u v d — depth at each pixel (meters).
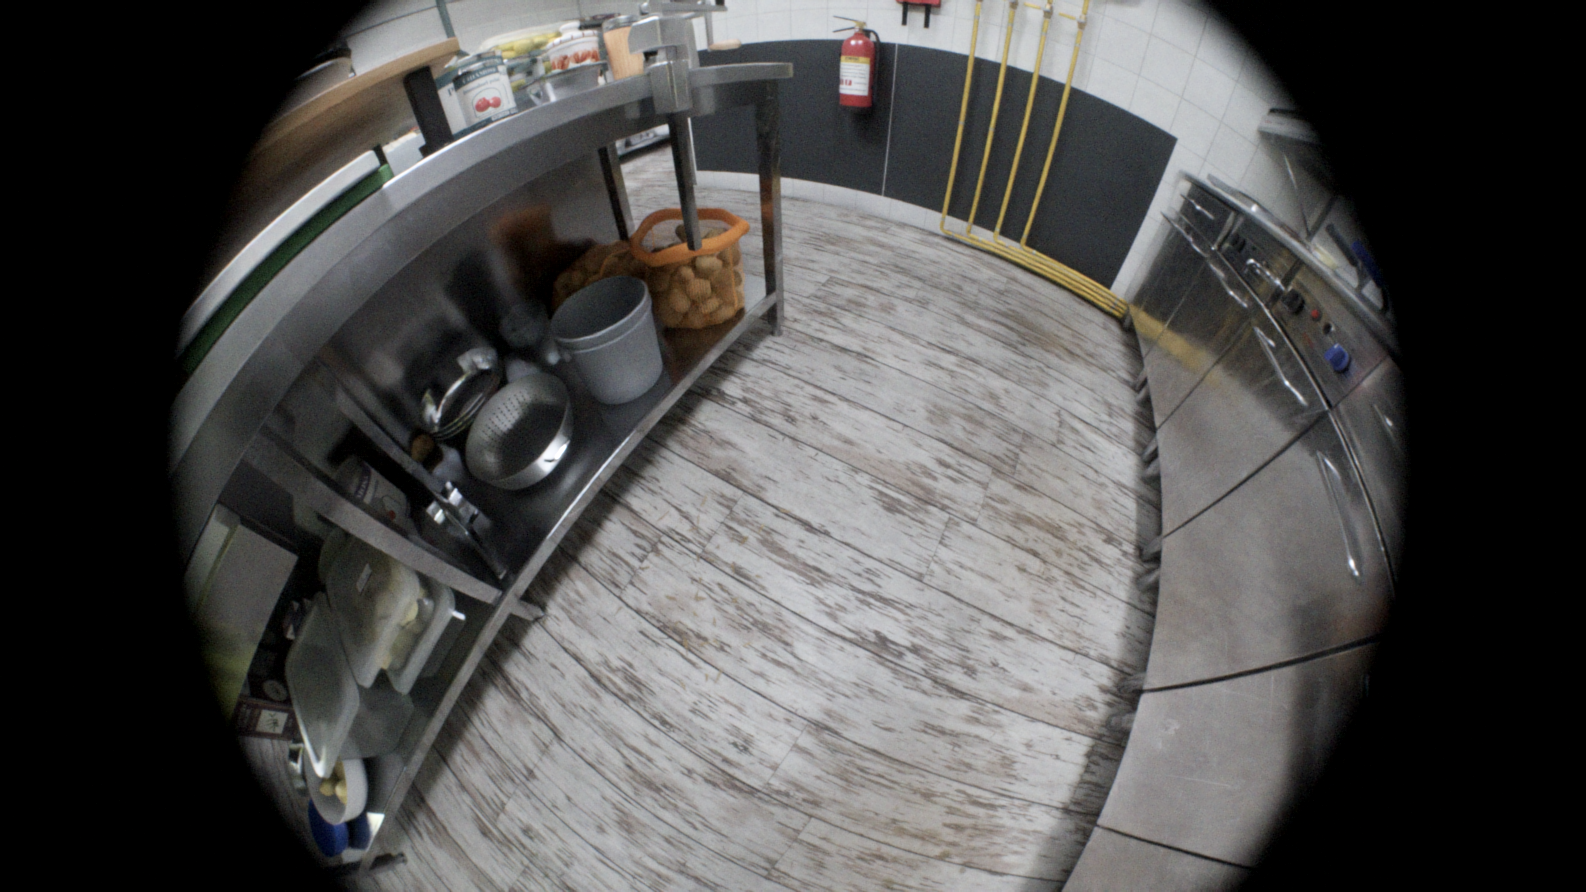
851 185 1.732
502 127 0.238
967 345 1.217
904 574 0.819
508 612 0.609
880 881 0.434
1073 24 0.493
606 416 0.824
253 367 0.105
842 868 0.460
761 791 0.570
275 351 0.125
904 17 0.796
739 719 0.658
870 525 0.884
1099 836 0.301
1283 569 0.236
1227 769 0.167
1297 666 0.142
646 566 0.834
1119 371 1.193
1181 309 0.751
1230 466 0.449
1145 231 0.997
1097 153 0.893
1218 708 0.253
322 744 0.261
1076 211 1.171
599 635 0.742
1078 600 0.746
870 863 0.463
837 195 1.825
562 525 0.696
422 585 0.471
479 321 0.828
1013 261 1.587
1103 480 0.925
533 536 0.667
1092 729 0.561
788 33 1.067
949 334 1.245
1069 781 0.501
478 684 0.637
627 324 0.682
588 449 0.777
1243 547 0.352
